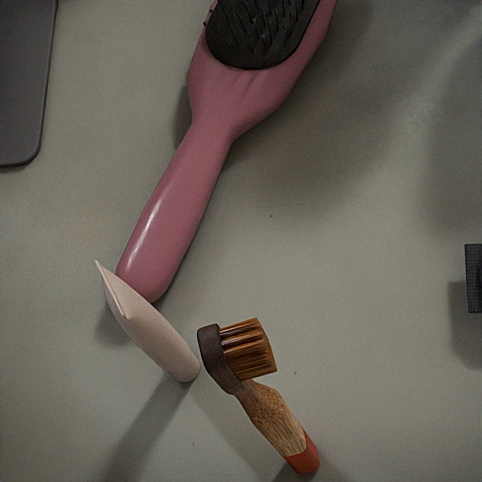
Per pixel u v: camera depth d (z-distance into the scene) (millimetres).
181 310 434
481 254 403
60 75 504
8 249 467
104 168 474
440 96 452
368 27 476
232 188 455
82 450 417
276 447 329
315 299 423
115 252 454
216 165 444
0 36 518
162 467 406
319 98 465
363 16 480
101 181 472
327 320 418
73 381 431
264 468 397
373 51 470
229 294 433
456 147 439
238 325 227
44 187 477
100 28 511
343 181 444
